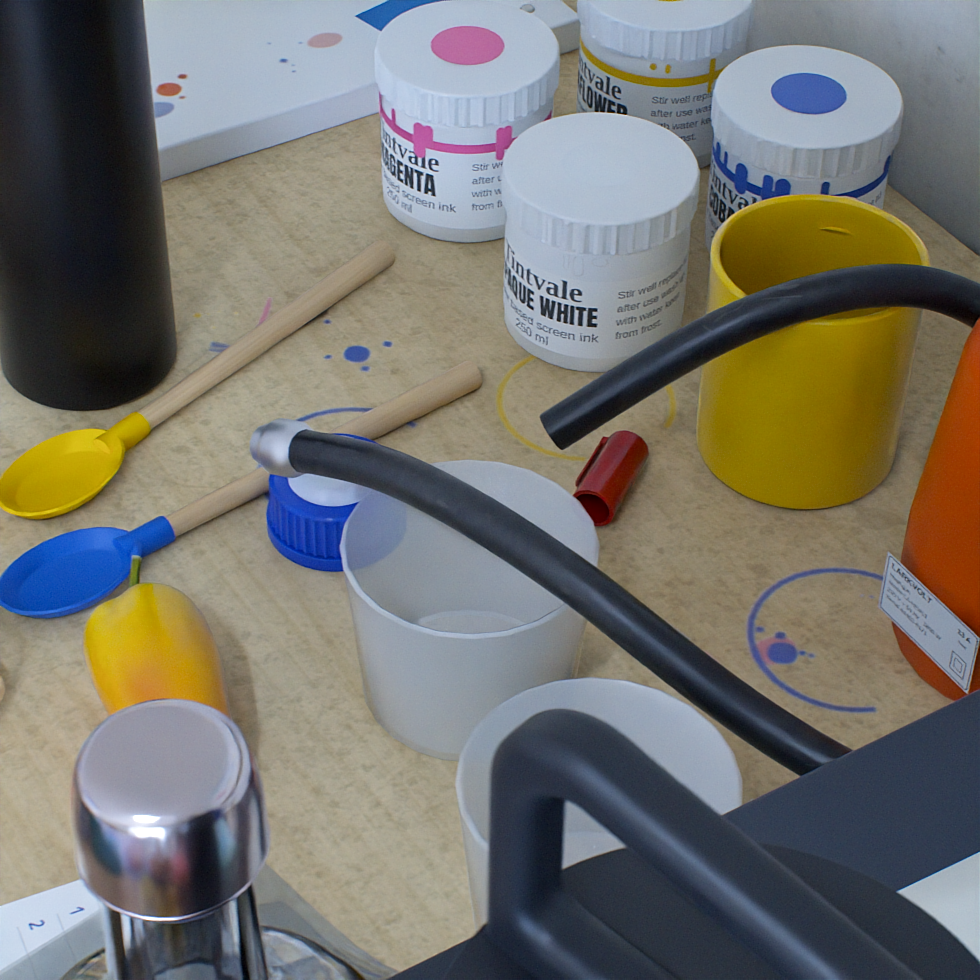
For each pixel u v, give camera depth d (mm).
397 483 784
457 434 933
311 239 1029
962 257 1026
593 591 750
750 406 874
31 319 909
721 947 283
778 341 847
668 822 246
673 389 956
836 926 240
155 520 877
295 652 843
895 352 858
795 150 950
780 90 978
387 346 974
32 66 828
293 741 811
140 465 917
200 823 361
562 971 274
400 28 1011
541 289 940
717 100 973
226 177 1064
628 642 748
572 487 911
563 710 258
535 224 919
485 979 279
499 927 279
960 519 783
